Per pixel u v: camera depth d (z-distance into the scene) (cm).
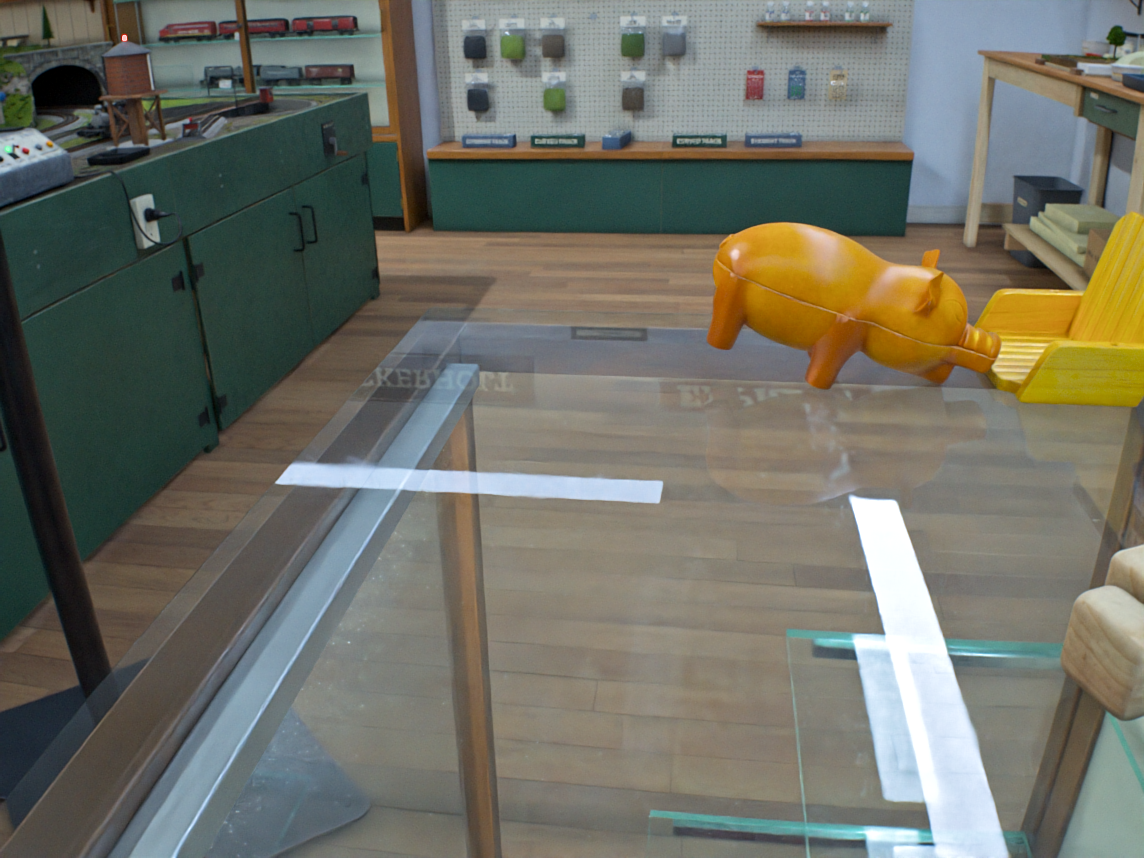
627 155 465.9
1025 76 360.0
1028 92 457.7
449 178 485.9
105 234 208.7
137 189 220.1
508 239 478.6
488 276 417.1
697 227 476.7
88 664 137.4
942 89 464.0
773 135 461.7
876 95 467.2
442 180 486.9
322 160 326.8
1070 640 28.9
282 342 300.3
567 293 390.9
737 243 52.6
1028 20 444.3
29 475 124.7
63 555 130.4
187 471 251.7
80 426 202.5
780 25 449.8
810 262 50.6
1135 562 28.7
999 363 54.2
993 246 444.6
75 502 201.5
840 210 463.0
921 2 449.6
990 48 452.6
